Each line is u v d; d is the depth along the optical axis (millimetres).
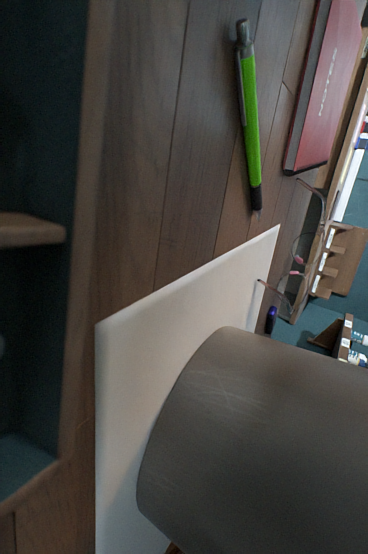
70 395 82
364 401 172
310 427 165
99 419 141
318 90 267
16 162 69
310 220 1776
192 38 118
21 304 81
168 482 185
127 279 128
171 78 114
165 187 132
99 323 120
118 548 212
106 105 92
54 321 76
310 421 167
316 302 1872
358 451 151
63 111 63
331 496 144
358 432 157
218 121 154
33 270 77
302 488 150
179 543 191
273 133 233
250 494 159
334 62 288
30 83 66
